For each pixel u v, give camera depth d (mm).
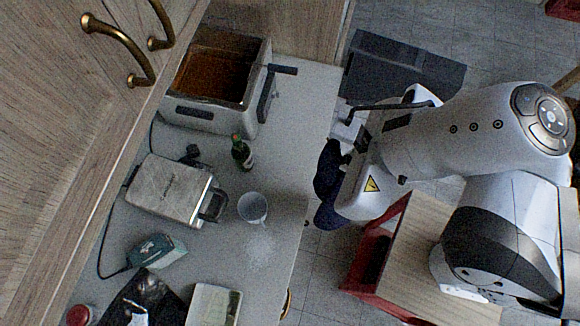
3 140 262
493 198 318
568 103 1558
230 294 874
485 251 296
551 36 2323
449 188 1913
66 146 338
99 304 866
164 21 372
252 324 850
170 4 450
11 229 292
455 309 973
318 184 705
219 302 855
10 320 311
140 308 854
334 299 1700
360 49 1671
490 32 2332
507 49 2278
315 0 903
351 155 547
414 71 1642
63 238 359
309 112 1074
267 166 1007
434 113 347
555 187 312
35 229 324
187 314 804
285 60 1148
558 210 309
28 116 279
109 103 381
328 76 1124
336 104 2116
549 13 2369
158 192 865
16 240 304
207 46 1023
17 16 252
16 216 293
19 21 254
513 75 2199
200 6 538
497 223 300
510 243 287
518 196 308
